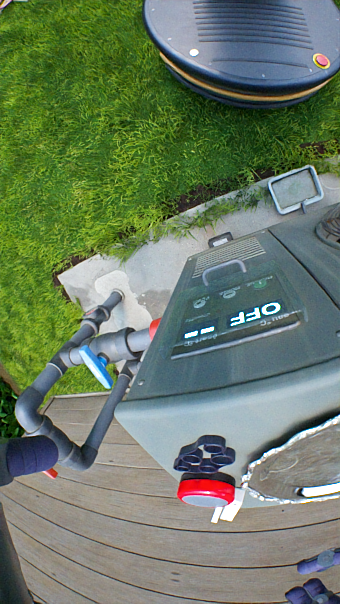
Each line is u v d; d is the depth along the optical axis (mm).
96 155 785
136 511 635
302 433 176
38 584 349
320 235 425
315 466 230
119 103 666
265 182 695
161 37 365
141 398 279
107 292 1056
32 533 597
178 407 230
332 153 576
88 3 436
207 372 264
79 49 566
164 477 740
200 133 671
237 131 649
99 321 845
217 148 695
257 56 342
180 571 375
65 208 935
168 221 847
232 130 652
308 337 227
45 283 1125
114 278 1013
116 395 798
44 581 366
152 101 645
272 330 250
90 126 748
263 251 516
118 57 562
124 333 542
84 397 1488
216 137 677
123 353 532
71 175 860
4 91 692
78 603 285
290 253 447
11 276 1160
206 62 383
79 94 687
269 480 262
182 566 390
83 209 890
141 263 953
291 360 214
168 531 524
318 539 301
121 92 647
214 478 264
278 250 486
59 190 902
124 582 369
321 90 469
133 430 265
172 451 271
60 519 661
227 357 270
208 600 258
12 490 867
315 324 237
